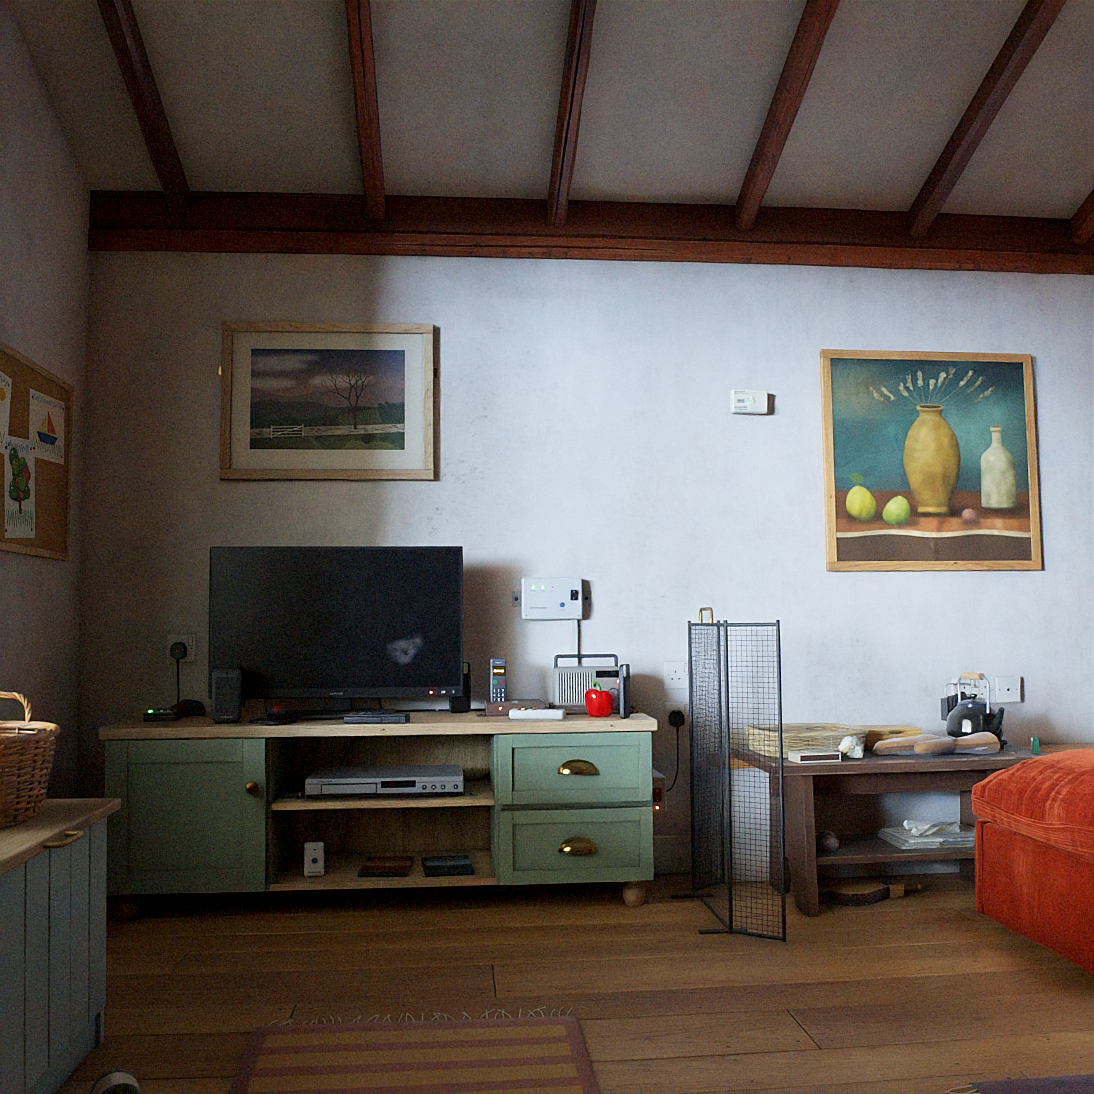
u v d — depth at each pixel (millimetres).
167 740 2704
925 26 2749
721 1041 1906
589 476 3286
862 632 3333
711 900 2885
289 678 2978
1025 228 3464
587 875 2779
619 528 3283
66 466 2966
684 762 3248
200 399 3192
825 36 2693
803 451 3358
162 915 2763
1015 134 3121
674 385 3334
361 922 2701
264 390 3198
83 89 2830
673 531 3299
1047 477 3430
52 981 1654
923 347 3423
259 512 3184
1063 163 3240
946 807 3167
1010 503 3390
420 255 3285
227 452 3163
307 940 2546
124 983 2231
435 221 3279
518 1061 1817
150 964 2360
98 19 2627
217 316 3215
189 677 3129
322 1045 1887
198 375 3197
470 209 3293
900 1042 1884
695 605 3287
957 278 3454
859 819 3138
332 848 3091
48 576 2869
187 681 3128
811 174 3257
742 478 3333
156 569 3143
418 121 2997
